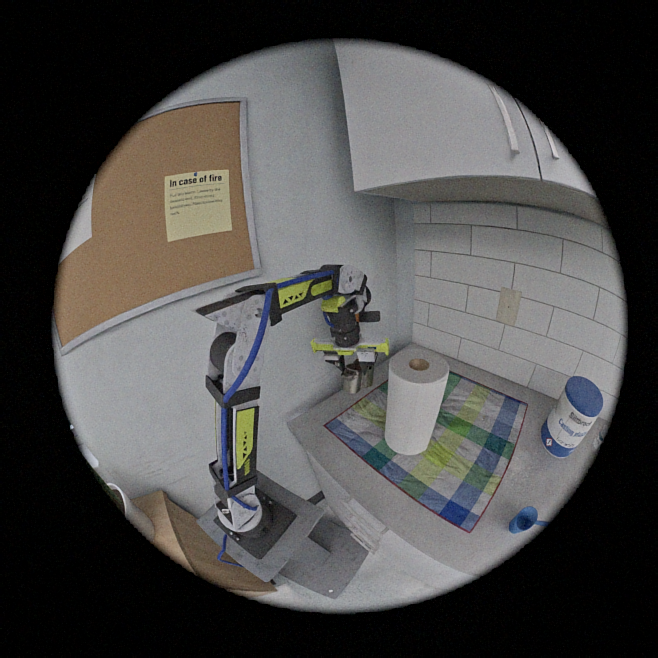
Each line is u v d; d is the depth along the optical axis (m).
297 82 0.346
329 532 0.795
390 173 0.380
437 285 0.725
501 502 0.258
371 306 0.821
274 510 0.334
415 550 0.298
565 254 0.339
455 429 0.475
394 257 0.835
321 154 0.500
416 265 0.765
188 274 0.384
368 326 0.842
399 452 0.440
